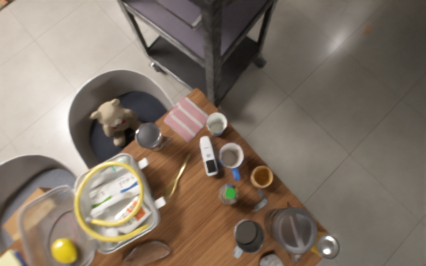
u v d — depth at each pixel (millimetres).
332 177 1659
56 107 1833
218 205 921
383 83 1807
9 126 1808
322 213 1607
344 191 1635
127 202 893
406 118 1740
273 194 925
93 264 885
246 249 824
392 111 1755
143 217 845
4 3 2068
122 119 1138
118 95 1302
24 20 2023
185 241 895
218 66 1142
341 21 1938
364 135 1720
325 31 1921
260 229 827
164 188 923
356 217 1595
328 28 1926
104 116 1031
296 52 1885
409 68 1829
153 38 1949
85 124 1247
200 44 1163
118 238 816
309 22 1944
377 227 1578
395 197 1618
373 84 1807
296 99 1796
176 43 1176
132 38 1954
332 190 1639
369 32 1908
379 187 1635
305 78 1833
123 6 1249
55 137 1779
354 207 1610
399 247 1547
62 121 1806
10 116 1827
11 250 903
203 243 892
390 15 1938
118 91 1286
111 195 901
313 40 1905
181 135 979
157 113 1269
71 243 866
